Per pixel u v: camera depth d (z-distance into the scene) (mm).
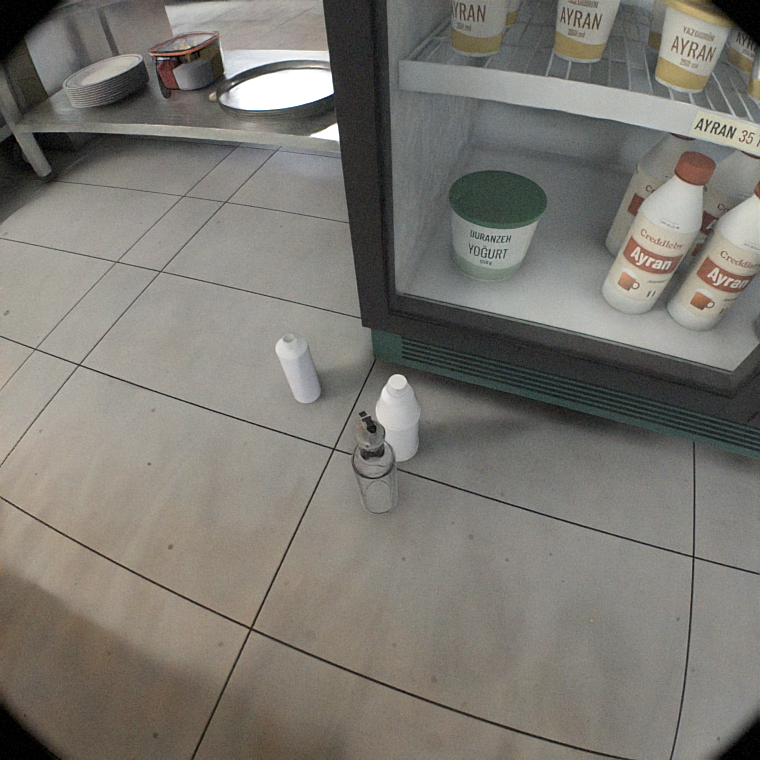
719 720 488
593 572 620
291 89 1039
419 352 770
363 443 500
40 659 564
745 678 515
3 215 1262
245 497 708
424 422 775
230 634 592
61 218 1214
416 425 655
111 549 663
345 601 614
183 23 2467
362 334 898
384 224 540
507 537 657
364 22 355
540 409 781
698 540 635
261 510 695
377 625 595
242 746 511
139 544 668
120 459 755
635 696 523
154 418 801
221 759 501
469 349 672
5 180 1409
